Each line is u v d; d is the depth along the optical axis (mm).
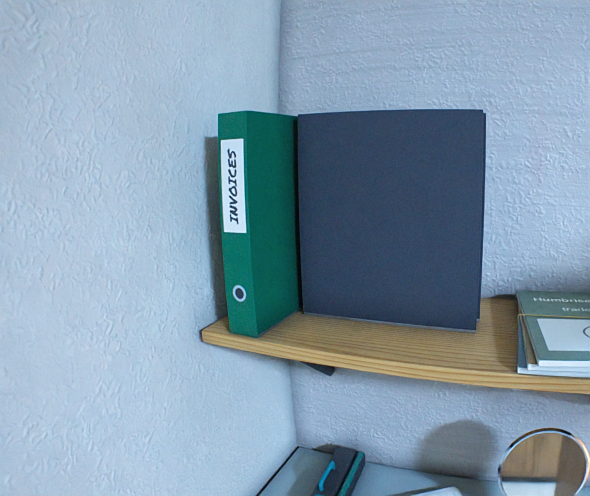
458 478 904
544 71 716
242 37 714
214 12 627
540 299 722
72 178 418
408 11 757
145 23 488
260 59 780
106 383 479
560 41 696
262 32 772
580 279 771
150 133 540
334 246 694
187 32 576
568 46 694
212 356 711
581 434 826
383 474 922
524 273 798
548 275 787
